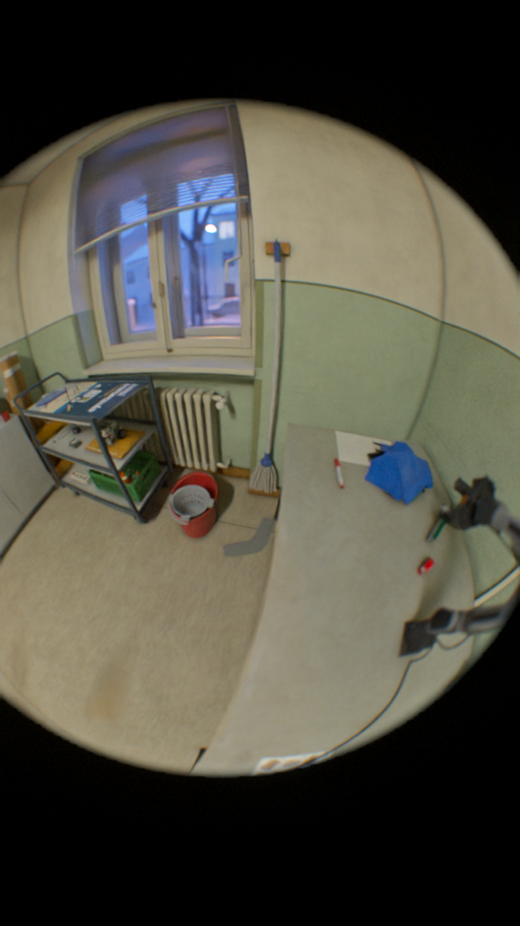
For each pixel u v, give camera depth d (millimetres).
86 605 801
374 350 752
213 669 581
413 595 275
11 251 622
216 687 489
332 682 170
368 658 191
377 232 408
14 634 413
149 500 1313
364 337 738
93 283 1067
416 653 130
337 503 573
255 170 364
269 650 273
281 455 1259
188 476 1345
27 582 796
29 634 482
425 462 598
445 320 472
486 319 200
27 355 1322
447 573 268
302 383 968
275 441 1213
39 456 1412
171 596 926
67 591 844
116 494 1264
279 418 1119
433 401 672
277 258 603
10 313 978
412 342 646
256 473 1270
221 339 1145
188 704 390
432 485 549
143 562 1092
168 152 300
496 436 251
